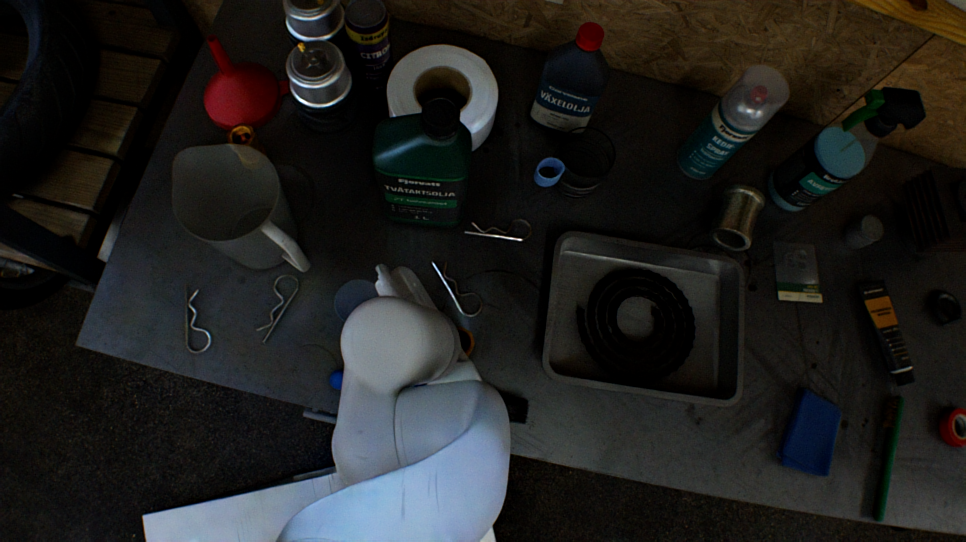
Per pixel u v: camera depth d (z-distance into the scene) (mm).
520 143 817
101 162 846
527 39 851
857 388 749
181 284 721
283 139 791
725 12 712
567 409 713
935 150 850
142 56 906
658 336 733
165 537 685
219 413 1506
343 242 754
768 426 725
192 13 950
